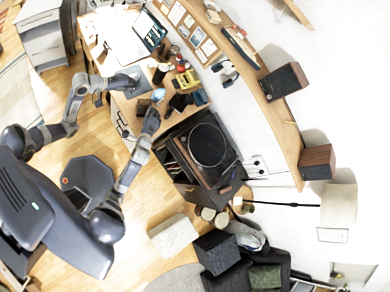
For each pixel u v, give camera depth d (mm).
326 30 377
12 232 80
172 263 1446
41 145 379
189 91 1043
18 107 837
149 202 1480
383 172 409
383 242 409
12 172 123
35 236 114
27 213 121
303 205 816
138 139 645
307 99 643
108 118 1406
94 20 732
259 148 1073
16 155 236
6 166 115
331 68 464
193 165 993
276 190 1158
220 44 573
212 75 1009
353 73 389
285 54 597
